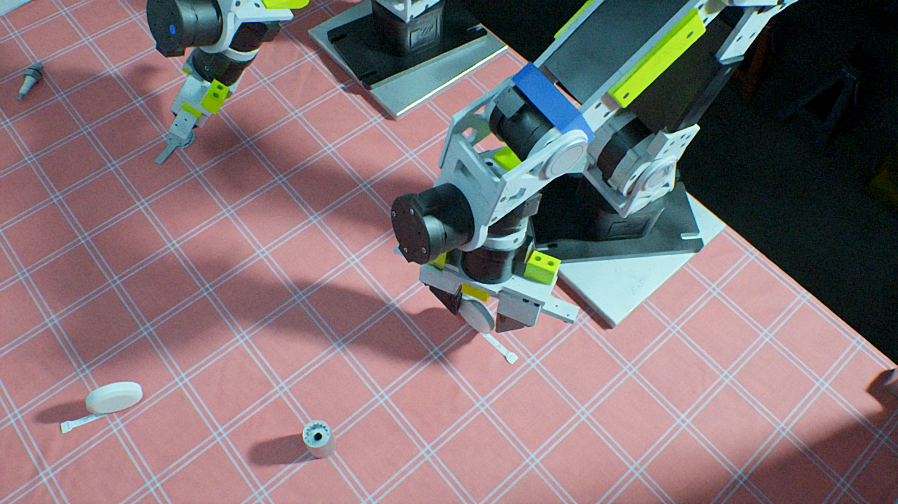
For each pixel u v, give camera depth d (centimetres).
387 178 86.9
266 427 70.3
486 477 68.6
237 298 77.6
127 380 72.3
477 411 72.0
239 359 73.9
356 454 69.3
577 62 50.5
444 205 53.5
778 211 183.0
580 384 74.0
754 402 73.7
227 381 72.6
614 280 79.0
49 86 92.6
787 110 196.7
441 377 73.8
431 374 73.9
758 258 83.0
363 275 79.7
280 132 90.0
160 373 72.8
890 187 180.6
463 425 71.2
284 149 88.6
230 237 81.6
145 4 101.4
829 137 190.9
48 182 84.6
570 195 83.6
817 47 216.0
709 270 81.8
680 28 46.7
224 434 69.8
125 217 82.5
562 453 70.1
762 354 76.6
